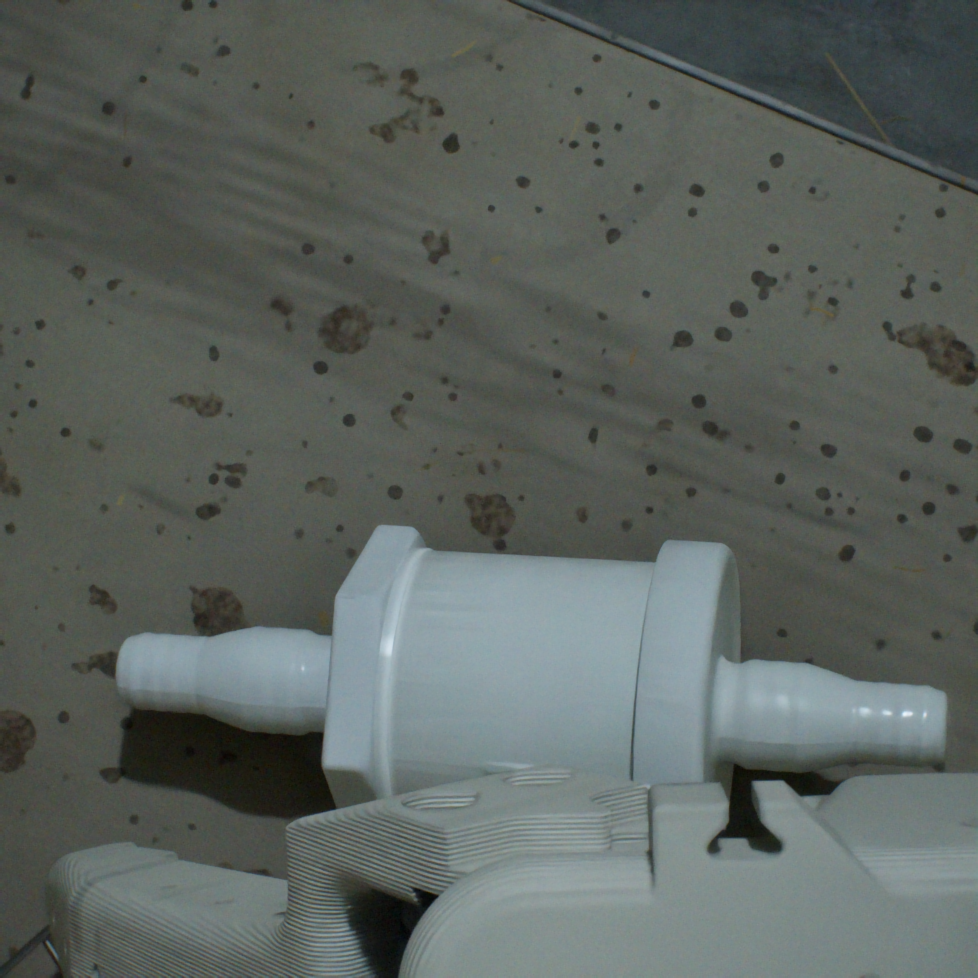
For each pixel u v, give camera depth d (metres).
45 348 0.371
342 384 0.365
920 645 0.352
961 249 0.358
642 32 1.138
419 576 0.329
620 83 0.366
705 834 0.171
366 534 0.363
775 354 0.359
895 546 0.354
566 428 0.361
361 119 0.370
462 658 0.320
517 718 0.318
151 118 0.373
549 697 0.317
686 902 0.171
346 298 0.367
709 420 0.359
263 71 0.372
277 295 0.368
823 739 0.323
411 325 0.365
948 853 0.173
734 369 0.360
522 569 0.329
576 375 0.362
